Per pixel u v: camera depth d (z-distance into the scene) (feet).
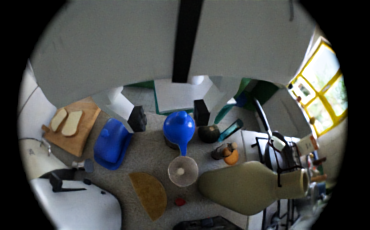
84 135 0.693
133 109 0.236
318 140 1.295
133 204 0.552
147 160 0.790
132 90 5.193
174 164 0.633
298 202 0.424
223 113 1.860
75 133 0.637
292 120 2.902
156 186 0.613
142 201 0.523
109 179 0.612
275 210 0.556
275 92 4.126
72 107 0.810
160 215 0.493
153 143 0.888
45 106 0.513
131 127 0.224
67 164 0.508
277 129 3.674
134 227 0.431
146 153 0.823
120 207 0.474
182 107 1.279
